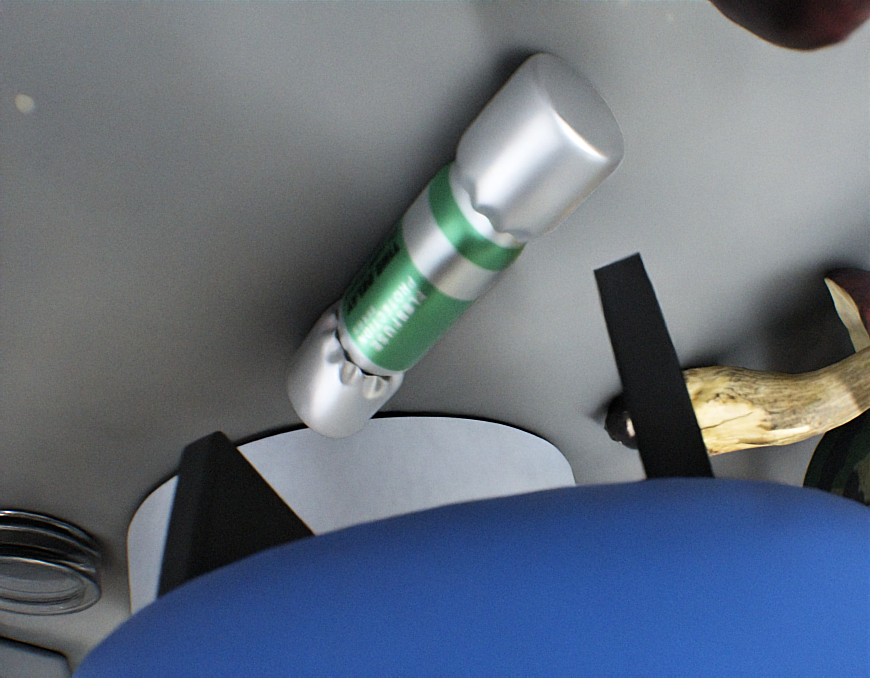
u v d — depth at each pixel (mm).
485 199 68
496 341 112
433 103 71
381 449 116
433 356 110
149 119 59
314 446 112
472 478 122
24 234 62
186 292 81
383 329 79
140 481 114
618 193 92
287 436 112
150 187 65
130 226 68
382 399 89
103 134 57
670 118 83
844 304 126
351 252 85
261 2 54
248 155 68
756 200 101
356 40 61
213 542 56
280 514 69
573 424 146
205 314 85
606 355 126
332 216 79
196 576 52
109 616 167
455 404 125
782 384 123
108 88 54
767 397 123
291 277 85
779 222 107
